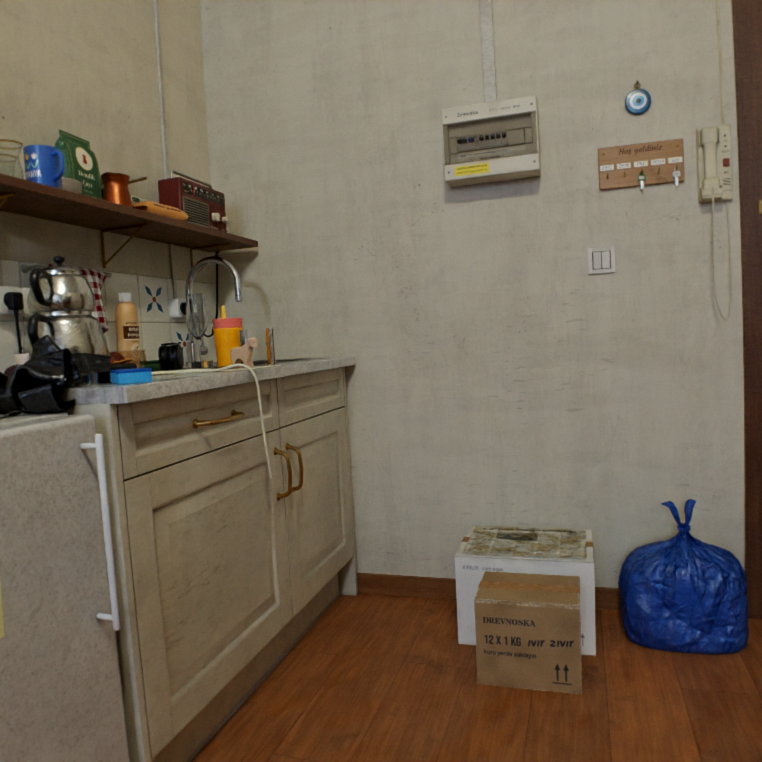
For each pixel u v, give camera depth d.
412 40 2.150
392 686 1.712
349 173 2.258
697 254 1.938
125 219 1.717
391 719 1.560
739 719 1.461
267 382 1.727
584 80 1.995
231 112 2.380
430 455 2.254
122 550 1.157
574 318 2.066
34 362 1.147
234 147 2.388
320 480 2.059
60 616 1.014
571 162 2.028
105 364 1.276
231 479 1.547
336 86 2.246
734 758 1.328
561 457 2.116
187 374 1.501
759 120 1.842
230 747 1.478
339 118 2.253
